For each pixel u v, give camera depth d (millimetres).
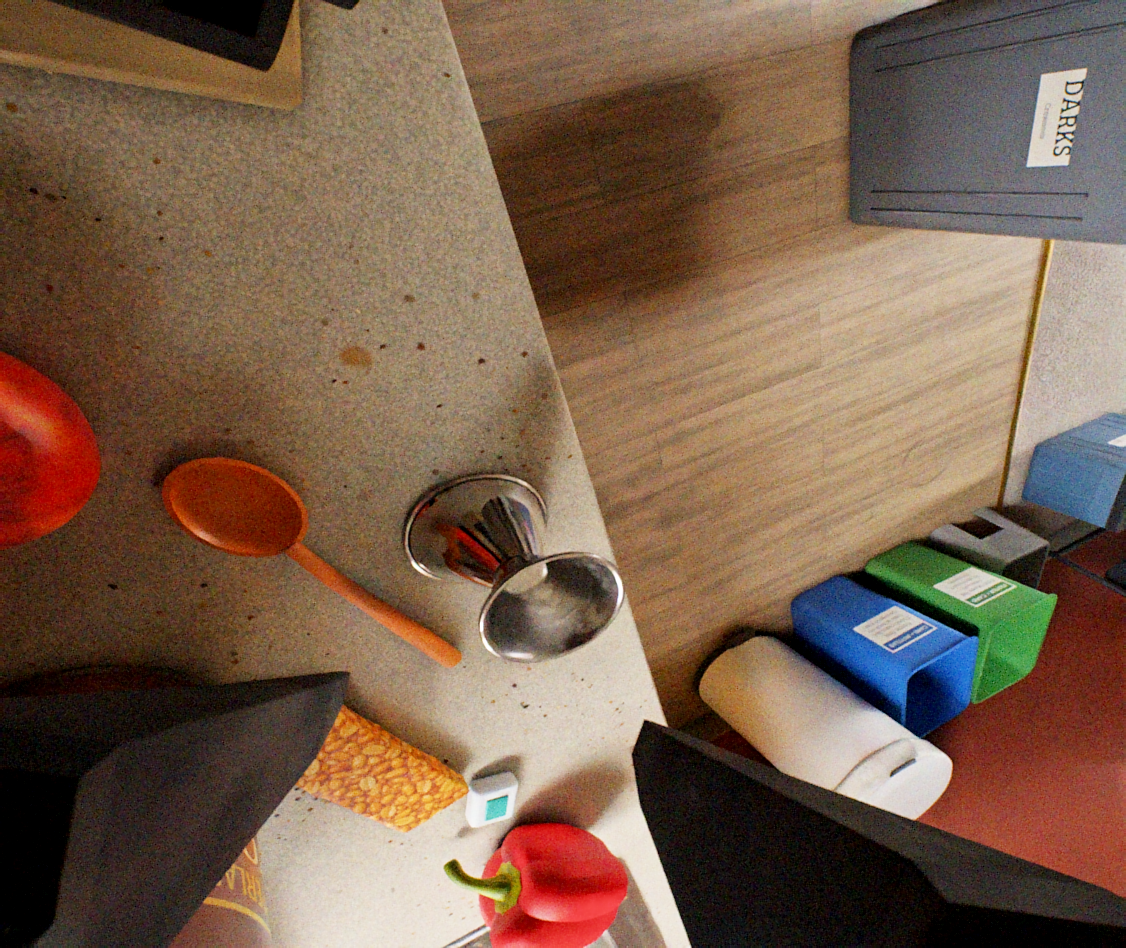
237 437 232
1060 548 2320
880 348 1647
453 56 203
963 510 2192
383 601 278
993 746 1887
